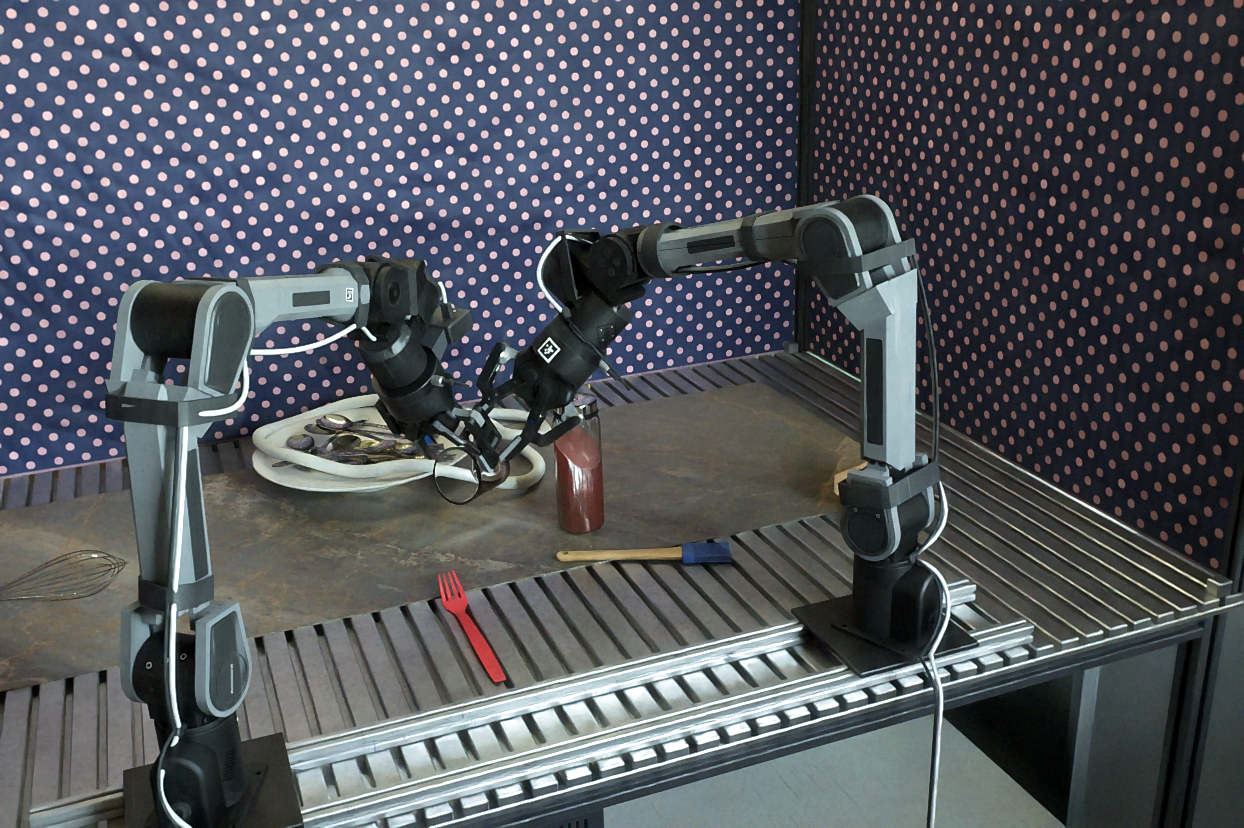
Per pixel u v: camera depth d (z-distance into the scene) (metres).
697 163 2.016
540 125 1.898
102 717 1.225
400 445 1.740
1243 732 1.894
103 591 1.441
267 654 1.303
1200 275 1.341
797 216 1.159
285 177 1.783
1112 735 1.834
